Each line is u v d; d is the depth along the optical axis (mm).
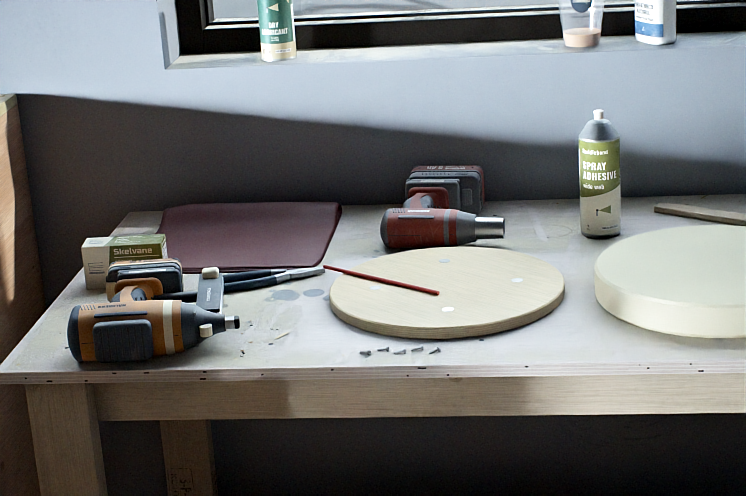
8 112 2799
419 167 2754
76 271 2957
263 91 2803
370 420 2992
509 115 2769
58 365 2190
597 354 2104
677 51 2701
